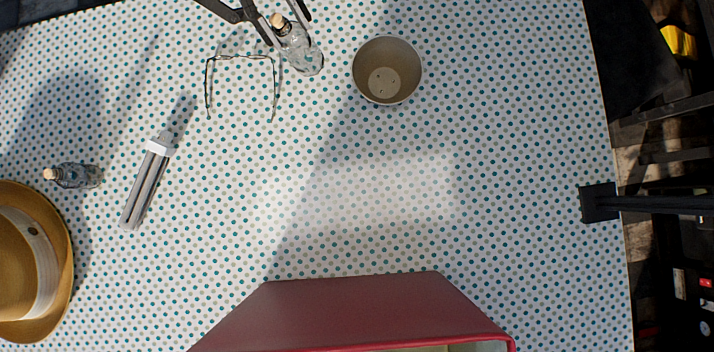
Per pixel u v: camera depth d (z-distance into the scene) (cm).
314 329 34.4
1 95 58.4
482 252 58.0
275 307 42.6
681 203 39.8
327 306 41.5
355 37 59.1
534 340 57.6
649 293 133.4
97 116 58.4
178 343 57.2
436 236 58.1
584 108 58.9
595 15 93.6
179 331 57.3
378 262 57.9
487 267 57.9
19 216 55.7
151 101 58.5
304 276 57.7
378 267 57.8
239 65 58.8
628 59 93.2
